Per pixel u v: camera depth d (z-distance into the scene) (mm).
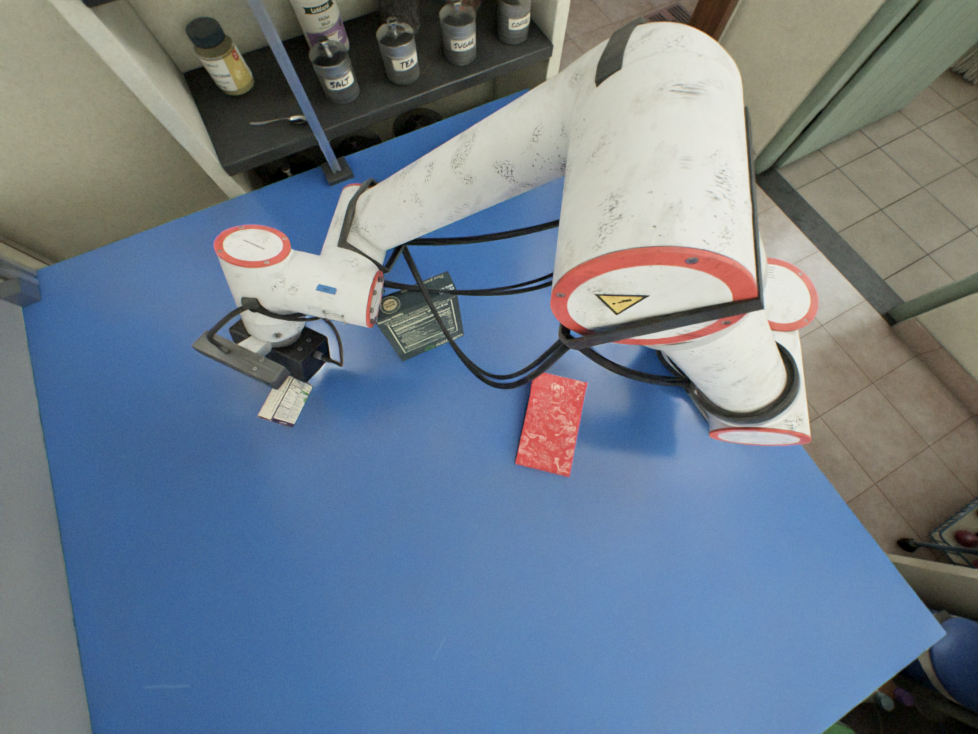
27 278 755
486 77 968
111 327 748
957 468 1489
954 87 2148
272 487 660
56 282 777
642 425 704
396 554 630
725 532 649
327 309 472
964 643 1004
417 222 437
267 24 592
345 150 1072
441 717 564
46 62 814
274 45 615
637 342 279
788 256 1783
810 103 1598
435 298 573
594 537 643
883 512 1434
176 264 795
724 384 378
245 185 977
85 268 788
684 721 567
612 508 658
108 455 673
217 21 815
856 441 1516
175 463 670
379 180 872
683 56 217
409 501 656
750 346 323
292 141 871
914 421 1545
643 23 277
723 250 180
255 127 881
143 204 1145
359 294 465
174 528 638
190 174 1137
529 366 353
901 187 1921
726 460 687
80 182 1023
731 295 203
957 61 2156
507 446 688
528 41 987
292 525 642
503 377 414
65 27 786
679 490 669
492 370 733
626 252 184
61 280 779
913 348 1630
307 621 599
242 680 574
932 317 1532
